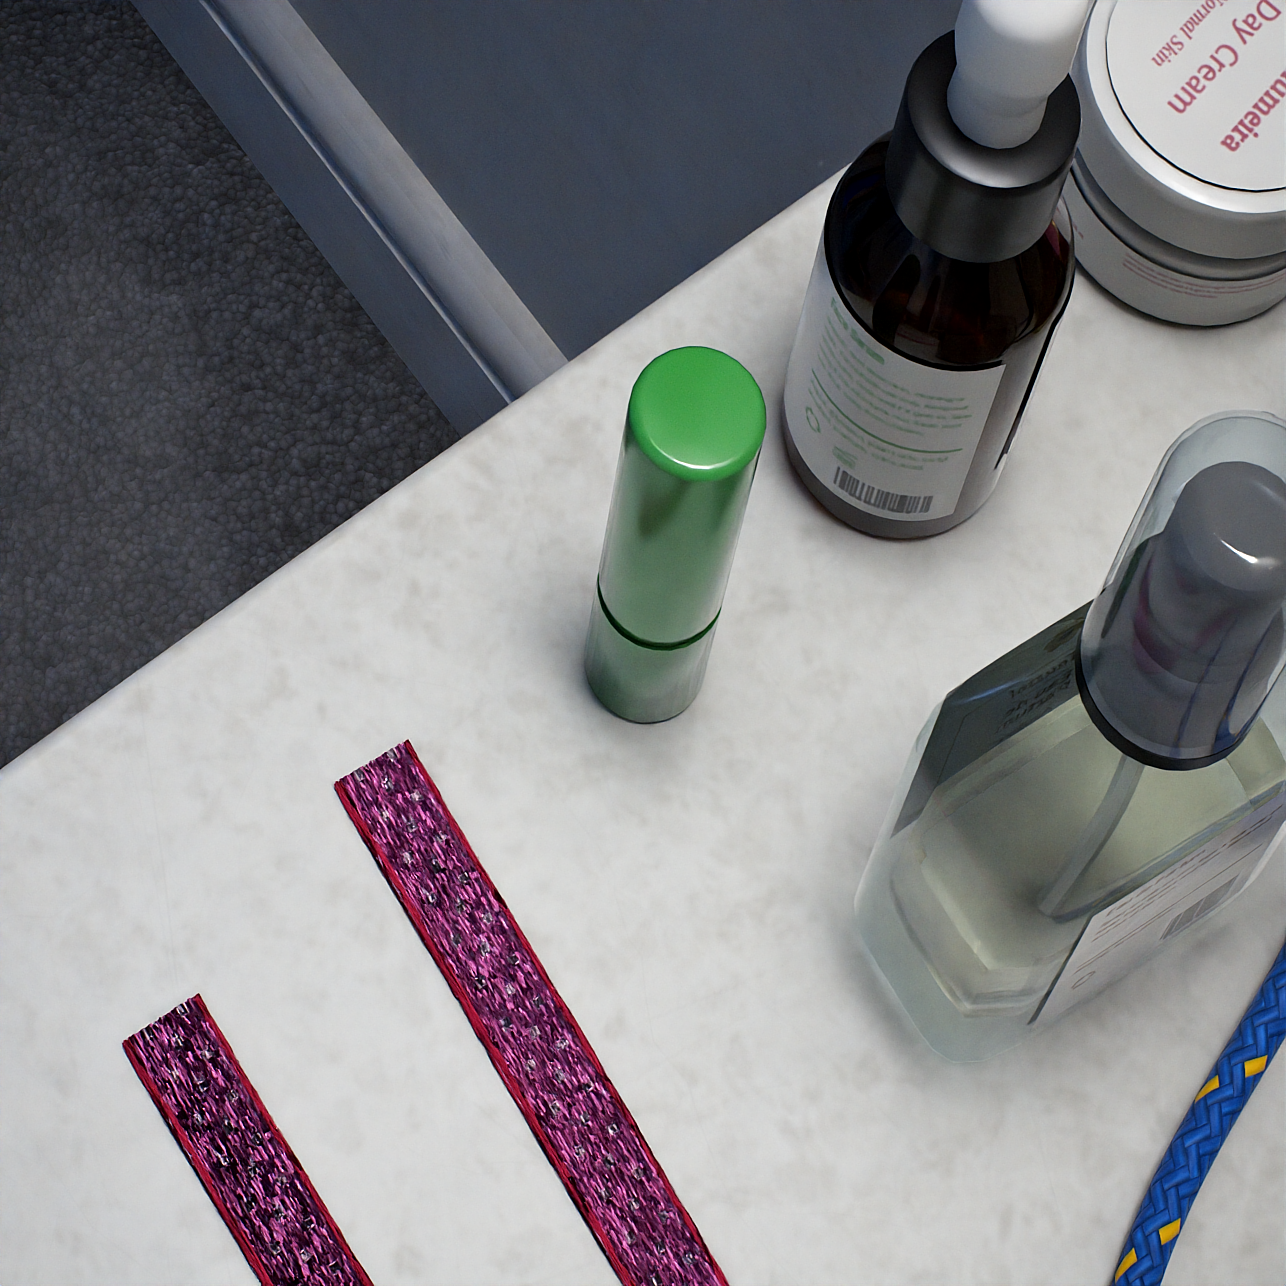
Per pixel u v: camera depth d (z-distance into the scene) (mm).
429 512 478
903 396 449
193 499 1322
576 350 1242
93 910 450
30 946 447
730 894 460
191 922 451
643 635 446
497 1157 443
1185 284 491
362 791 459
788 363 483
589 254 1188
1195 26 484
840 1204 445
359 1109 443
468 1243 438
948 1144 449
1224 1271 446
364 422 1343
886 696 474
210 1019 445
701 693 471
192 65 1385
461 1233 438
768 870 462
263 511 1323
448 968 451
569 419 486
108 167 1376
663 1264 438
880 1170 447
